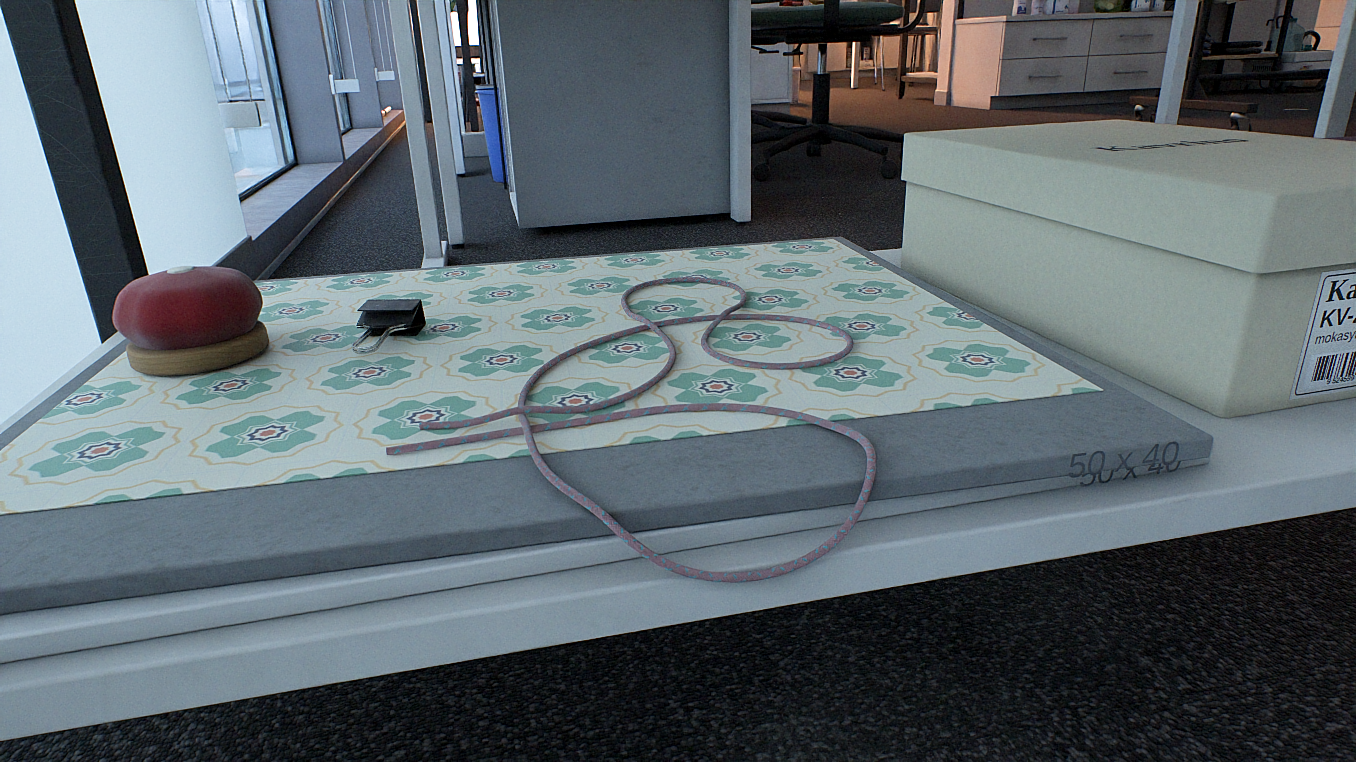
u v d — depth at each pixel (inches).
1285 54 191.14
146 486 12.71
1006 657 21.28
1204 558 24.96
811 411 14.47
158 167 40.11
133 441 14.25
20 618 10.46
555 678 21.12
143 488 12.66
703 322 19.33
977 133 24.01
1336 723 18.91
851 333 18.26
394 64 195.21
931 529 12.38
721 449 13.29
